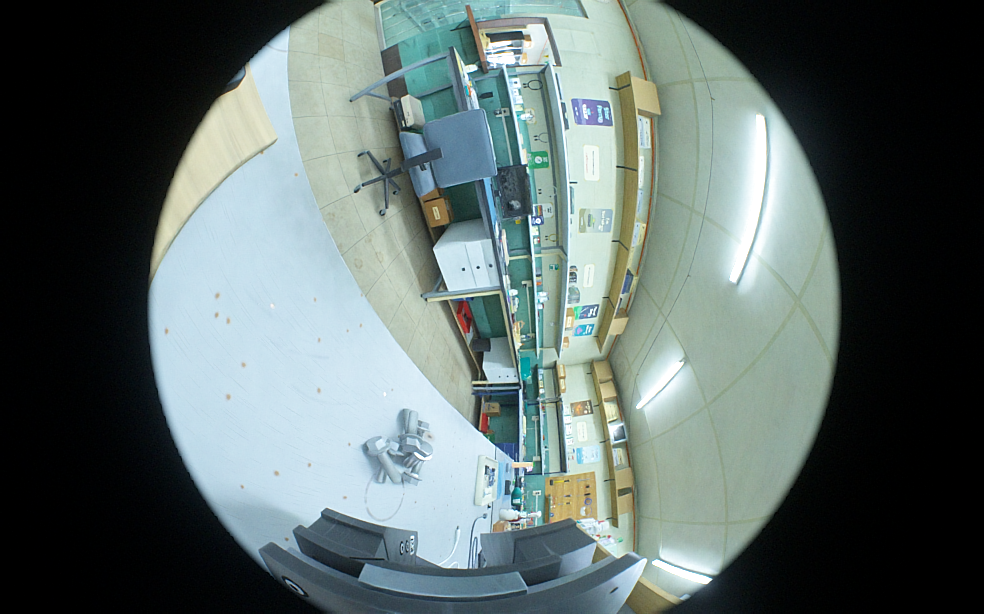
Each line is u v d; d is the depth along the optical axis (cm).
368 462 13.5
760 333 45.2
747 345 57.2
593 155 137.3
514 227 197.8
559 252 210.9
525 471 228.6
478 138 76.9
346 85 49.8
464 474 35.8
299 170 8.2
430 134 74.5
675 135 80.4
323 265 12.7
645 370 215.1
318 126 48.5
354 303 16.6
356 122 75.9
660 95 64.2
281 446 5.7
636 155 111.6
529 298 261.1
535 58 251.3
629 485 163.3
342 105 57.0
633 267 214.9
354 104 66.3
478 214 190.0
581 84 88.7
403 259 154.6
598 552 28.7
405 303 154.4
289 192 8.0
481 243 142.1
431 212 165.5
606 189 158.3
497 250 142.3
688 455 95.2
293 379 8.8
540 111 115.6
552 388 341.2
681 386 135.5
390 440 16.1
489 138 77.6
